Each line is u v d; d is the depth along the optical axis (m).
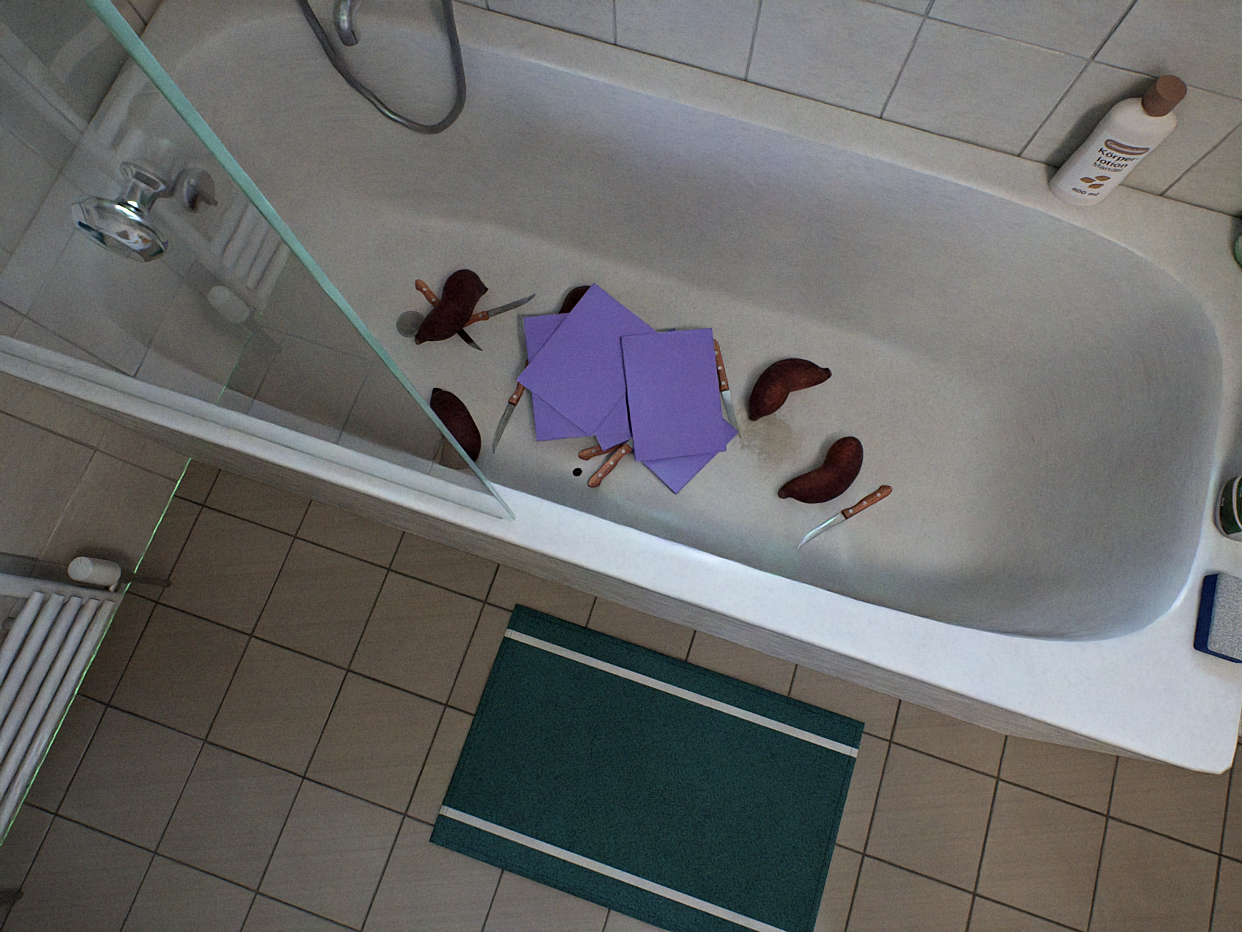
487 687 1.489
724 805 1.435
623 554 0.977
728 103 1.141
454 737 1.474
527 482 1.440
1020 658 0.944
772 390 1.404
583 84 1.172
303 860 1.422
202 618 1.534
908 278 1.337
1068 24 0.909
